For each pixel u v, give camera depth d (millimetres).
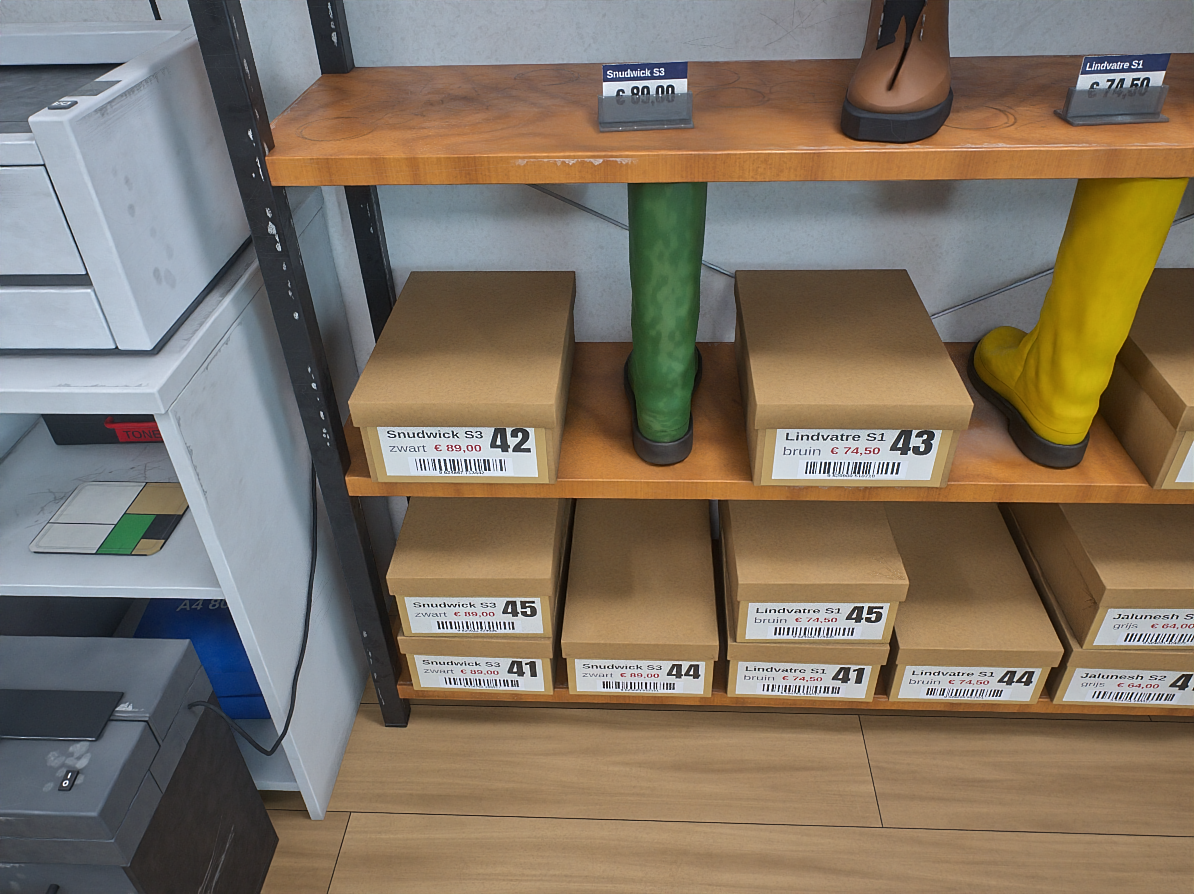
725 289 1344
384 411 1050
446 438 1074
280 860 1260
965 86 1013
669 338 1023
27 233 823
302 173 898
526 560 1228
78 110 777
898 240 1285
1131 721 1402
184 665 1018
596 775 1353
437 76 1109
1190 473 1052
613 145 889
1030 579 1342
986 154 855
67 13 1157
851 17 1116
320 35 1106
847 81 1042
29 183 795
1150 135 868
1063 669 1276
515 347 1133
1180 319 1142
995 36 1121
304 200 1228
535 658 1302
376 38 1157
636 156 872
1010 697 1304
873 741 1386
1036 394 1095
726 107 975
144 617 1410
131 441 1268
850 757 1365
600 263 1328
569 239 1308
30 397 866
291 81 1194
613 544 1428
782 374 1065
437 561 1232
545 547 1248
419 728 1428
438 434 1071
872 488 1100
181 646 1023
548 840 1273
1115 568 1185
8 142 774
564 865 1243
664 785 1336
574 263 1330
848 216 1268
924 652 1249
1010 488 1090
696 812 1300
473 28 1145
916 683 1296
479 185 1267
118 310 867
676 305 998
